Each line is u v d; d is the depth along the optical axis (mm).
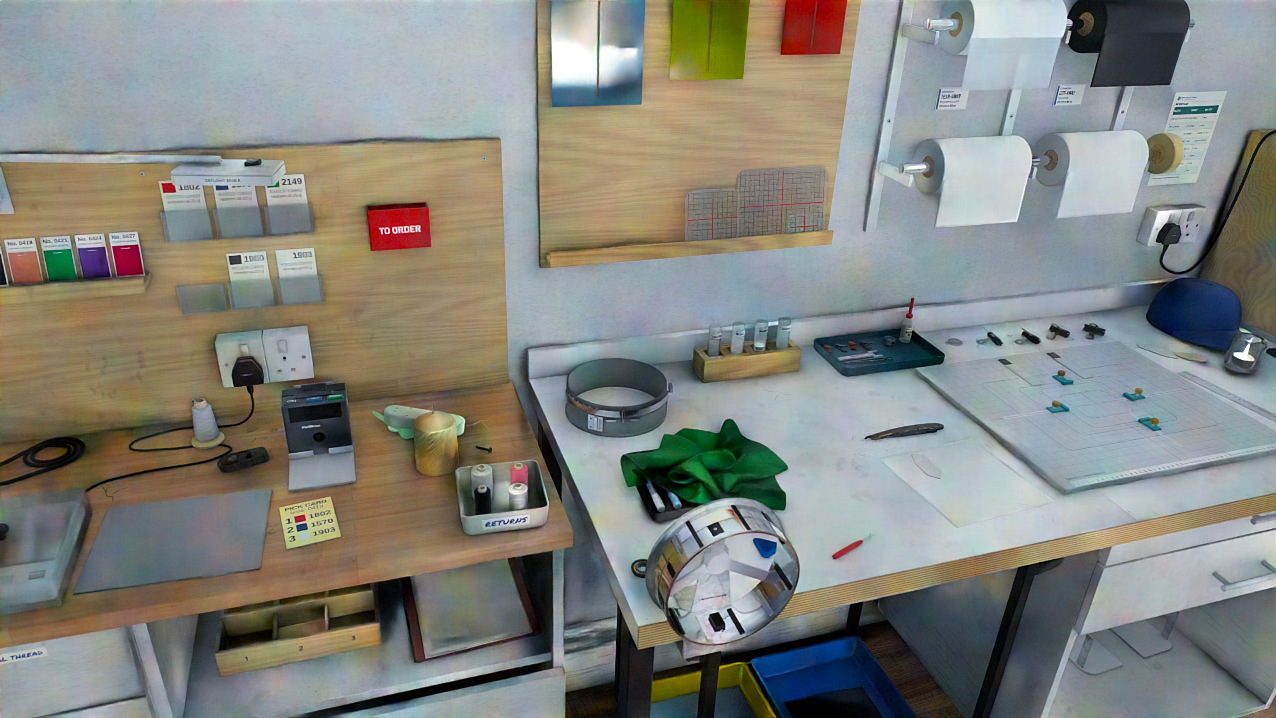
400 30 1414
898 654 2344
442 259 1566
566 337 1760
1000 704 1938
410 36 1422
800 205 1756
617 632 1955
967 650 2029
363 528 1318
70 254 1367
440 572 1628
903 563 1295
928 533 1359
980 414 1652
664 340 1792
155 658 1238
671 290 1786
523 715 1489
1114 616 1700
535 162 1580
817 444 1569
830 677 2117
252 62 1369
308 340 1520
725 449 1465
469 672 1450
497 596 1581
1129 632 2303
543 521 1329
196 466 1439
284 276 1490
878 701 2059
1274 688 2092
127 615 1157
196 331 1489
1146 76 1722
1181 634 2313
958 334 1994
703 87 1599
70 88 1310
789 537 1337
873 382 1779
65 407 1478
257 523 1314
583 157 1588
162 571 1216
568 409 1607
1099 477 1481
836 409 1679
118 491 1373
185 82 1353
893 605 2308
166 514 1324
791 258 1841
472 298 1617
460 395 1671
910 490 1457
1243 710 2099
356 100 1440
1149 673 2189
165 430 1528
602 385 1717
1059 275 2098
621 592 1228
